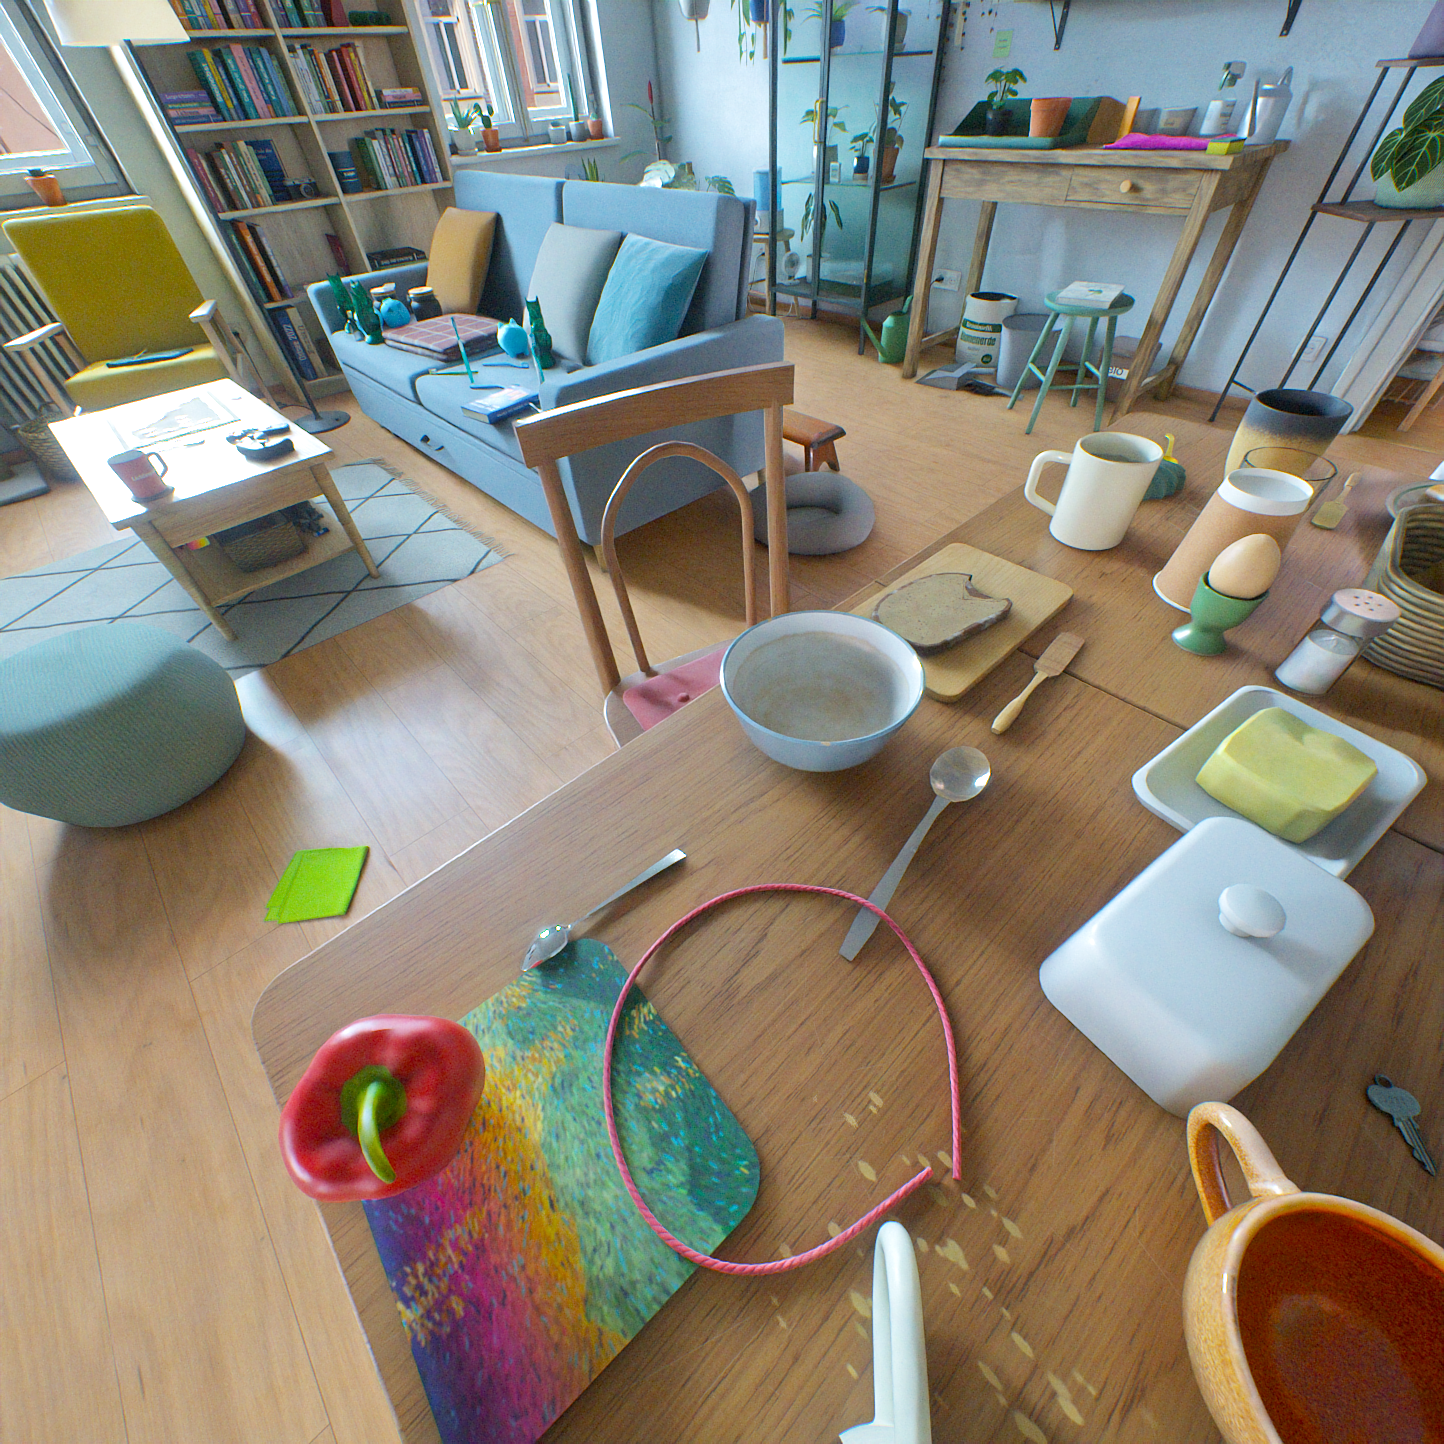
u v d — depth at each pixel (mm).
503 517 2353
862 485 2399
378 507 2444
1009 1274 281
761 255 3947
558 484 797
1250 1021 295
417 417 2382
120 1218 924
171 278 2642
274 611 1984
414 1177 269
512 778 1472
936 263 3304
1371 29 1996
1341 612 465
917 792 467
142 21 2066
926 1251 288
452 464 2373
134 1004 1143
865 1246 290
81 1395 799
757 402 858
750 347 1925
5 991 1171
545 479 788
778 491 942
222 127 2644
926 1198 301
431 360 2313
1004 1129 319
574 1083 338
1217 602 519
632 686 999
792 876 423
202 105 2597
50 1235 914
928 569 650
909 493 2339
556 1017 362
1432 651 496
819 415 2891
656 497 1976
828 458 2429
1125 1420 250
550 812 469
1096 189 2265
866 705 508
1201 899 338
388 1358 271
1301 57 2121
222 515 1719
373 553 2204
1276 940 321
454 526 2314
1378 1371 243
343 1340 823
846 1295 279
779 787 476
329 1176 262
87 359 2632
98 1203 938
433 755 1534
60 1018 1131
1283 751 423
